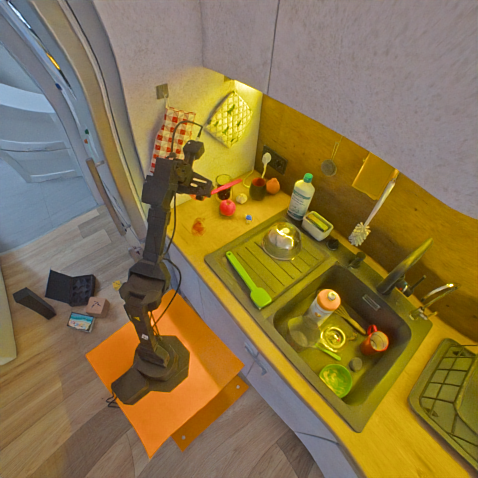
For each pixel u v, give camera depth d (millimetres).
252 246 1029
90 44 584
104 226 2204
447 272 750
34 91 3467
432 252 767
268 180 1288
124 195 967
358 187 819
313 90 529
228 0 570
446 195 411
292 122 991
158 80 727
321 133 911
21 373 1453
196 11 653
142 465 1218
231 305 867
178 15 633
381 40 383
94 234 2145
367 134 486
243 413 1391
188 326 974
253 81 652
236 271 953
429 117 377
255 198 1166
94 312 1641
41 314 1567
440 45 351
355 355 954
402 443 640
